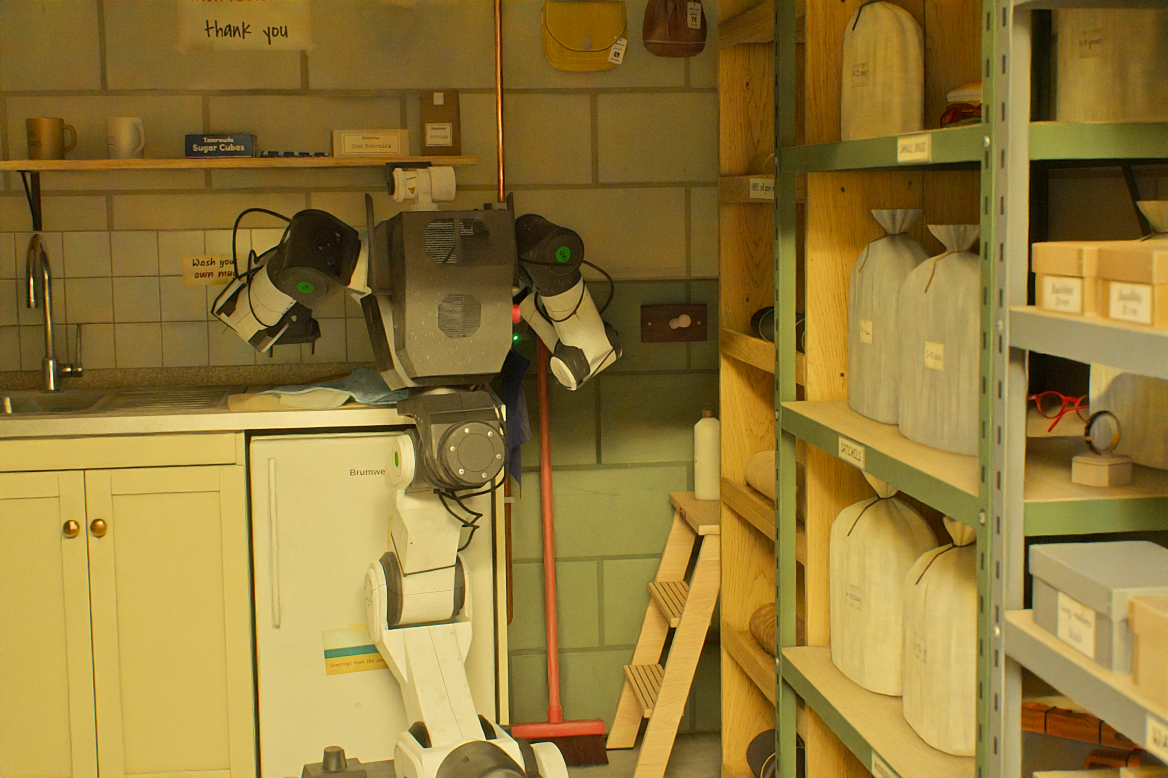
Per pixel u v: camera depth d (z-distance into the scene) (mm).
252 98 3966
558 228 3195
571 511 4173
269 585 3530
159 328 3980
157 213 3964
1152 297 1574
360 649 3569
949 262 2325
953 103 2723
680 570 4113
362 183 4020
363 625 3564
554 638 4016
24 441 3466
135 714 3544
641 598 4220
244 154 3824
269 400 3576
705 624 3740
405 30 3998
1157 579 1689
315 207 4012
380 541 3552
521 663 4195
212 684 3559
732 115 3522
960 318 2258
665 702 3750
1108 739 2383
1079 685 1701
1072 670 1717
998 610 1903
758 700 3662
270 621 3538
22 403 3836
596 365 3406
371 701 3585
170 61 3932
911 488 2196
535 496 4156
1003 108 1846
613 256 4121
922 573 2416
